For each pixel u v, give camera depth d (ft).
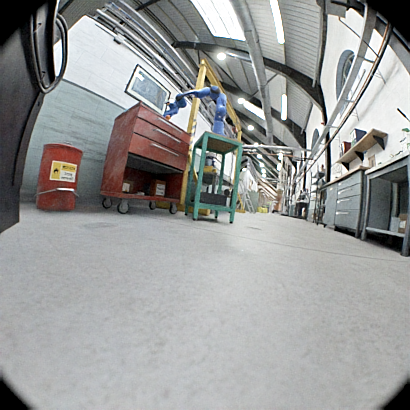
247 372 0.302
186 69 6.813
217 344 0.434
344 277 0.989
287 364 0.309
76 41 1.439
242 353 0.389
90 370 0.195
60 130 2.580
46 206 1.998
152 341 0.403
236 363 0.343
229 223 4.394
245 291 0.852
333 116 7.736
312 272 1.161
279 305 0.697
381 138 3.402
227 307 0.682
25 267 0.458
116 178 3.207
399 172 2.066
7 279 0.280
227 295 0.797
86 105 3.017
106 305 0.519
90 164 3.789
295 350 0.368
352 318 0.453
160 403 0.170
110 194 3.369
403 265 0.957
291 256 1.659
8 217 0.727
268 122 22.322
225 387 0.247
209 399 0.203
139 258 1.130
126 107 4.371
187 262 1.223
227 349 0.410
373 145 4.281
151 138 3.428
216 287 0.878
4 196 0.628
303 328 0.488
